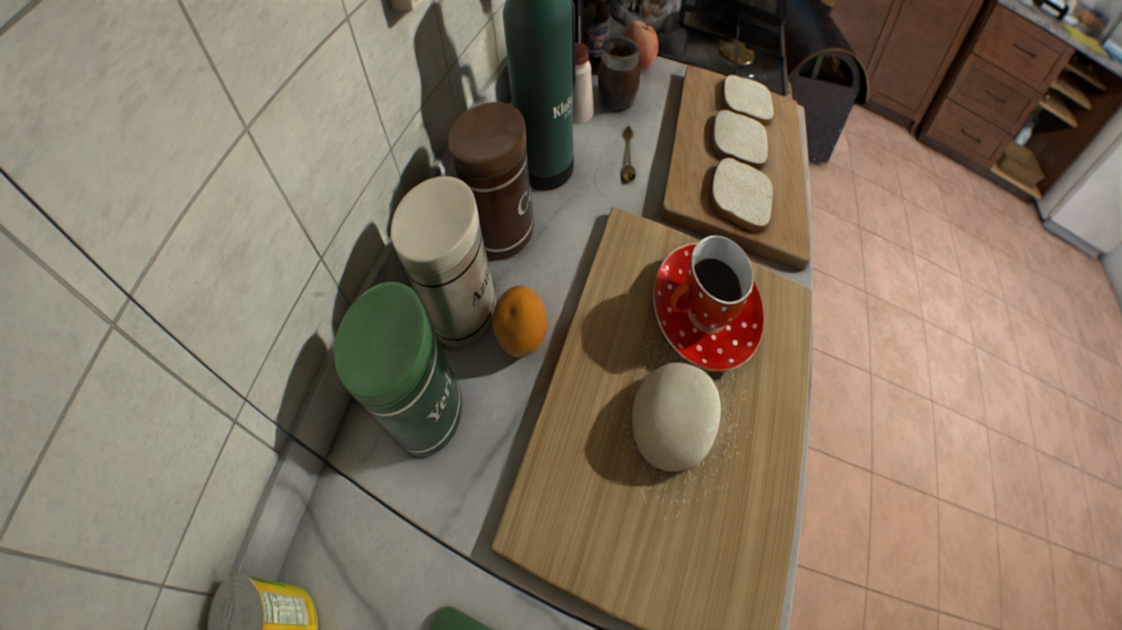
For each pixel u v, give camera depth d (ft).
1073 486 3.546
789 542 1.269
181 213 0.797
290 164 1.114
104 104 0.555
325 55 1.123
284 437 1.321
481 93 2.146
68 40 0.456
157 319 0.783
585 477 1.428
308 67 1.074
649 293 1.743
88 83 0.513
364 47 1.275
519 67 1.618
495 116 1.631
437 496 1.467
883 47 6.052
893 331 4.895
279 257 1.159
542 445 1.486
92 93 0.525
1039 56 4.276
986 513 3.654
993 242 5.546
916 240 5.599
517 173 1.627
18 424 0.478
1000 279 5.178
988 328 4.787
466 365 1.697
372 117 1.422
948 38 5.258
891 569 3.600
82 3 0.460
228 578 1.022
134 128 0.631
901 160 6.480
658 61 2.626
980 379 4.441
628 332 1.667
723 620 1.184
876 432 4.308
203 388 0.953
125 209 0.652
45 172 0.473
